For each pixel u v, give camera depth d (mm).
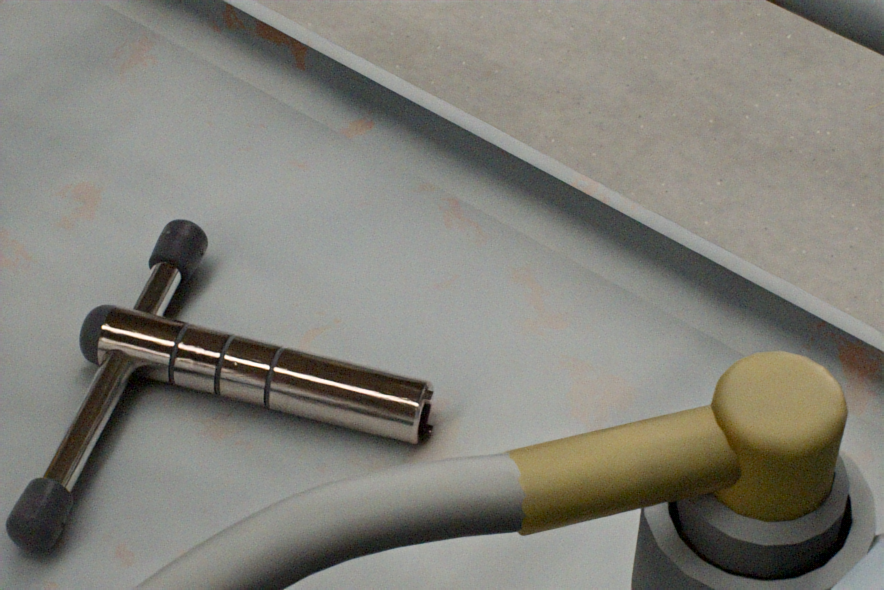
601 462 265
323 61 464
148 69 478
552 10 1617
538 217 447
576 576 391
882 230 1474
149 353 411
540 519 264
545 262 442
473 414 415
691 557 280
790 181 1503
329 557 258
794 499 271
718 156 1518
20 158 459
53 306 432
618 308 434
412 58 1580
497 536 397
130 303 433
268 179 456
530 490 263
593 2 1624
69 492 392
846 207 1488
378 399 403
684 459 267
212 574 258
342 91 466
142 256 441
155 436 411
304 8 1614
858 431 414
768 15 1617
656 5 1622
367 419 404
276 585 259
